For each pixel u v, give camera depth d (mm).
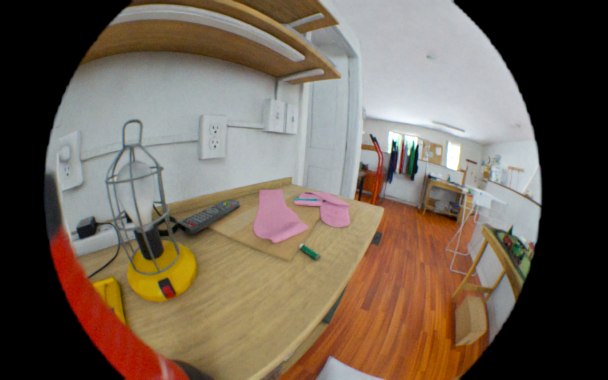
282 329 127
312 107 1527
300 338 118
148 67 177
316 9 295
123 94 155
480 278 655
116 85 126
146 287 113
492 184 856
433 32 418
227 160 456
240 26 174
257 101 479
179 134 318
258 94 472
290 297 172
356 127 1345
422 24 411
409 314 730
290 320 139
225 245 263
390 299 927
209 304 142
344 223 366
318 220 388
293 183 746
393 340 565
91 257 97
